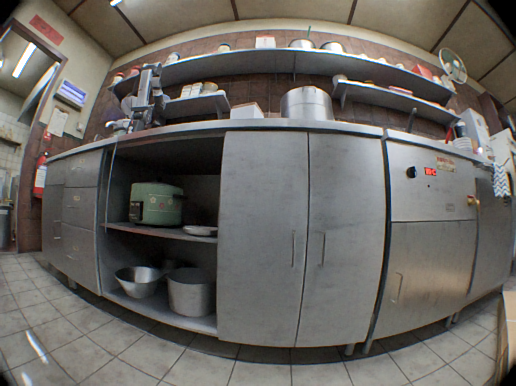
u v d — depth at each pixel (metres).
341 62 0.975
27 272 0.515
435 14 0.498
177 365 0.418
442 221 0.450
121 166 0.766
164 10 1.057
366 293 0.457
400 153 0.480
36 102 1.337
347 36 1.169
